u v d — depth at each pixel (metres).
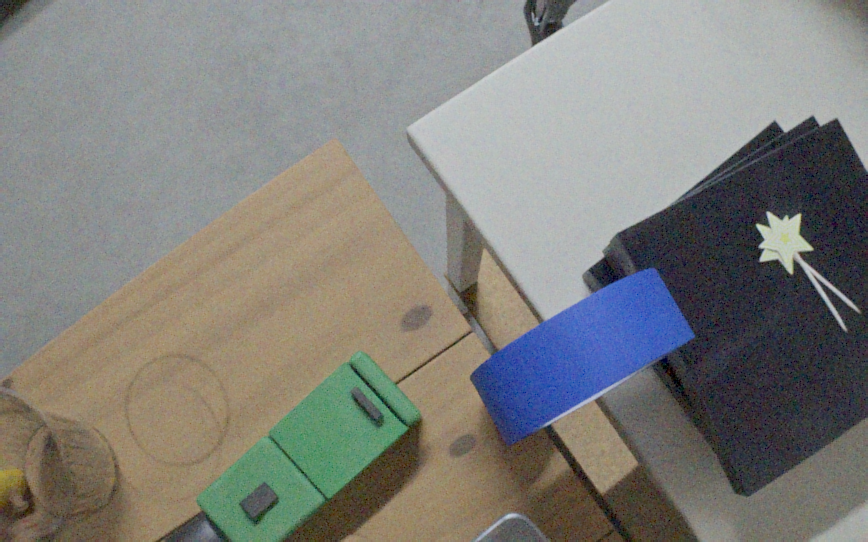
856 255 0.479
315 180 0.518
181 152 1.464
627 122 0.576
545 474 0.485
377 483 0.485
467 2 1.510
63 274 1.426
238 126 1.471
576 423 1.077
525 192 0.567
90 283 1.423
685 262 0.480
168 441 0.490
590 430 1.075
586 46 0.586
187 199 1.448
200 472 0.486
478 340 0.500
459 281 1.027
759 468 0.457
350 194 0.517
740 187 0.488
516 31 1.498
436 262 1.423
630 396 0.541
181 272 0.509
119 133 1.474
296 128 1.469
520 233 0.562
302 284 0.507
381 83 1.482
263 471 0.457
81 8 1.526
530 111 0.578
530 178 0.569
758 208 0.485
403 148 1.459
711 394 0.466
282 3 1.516
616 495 1.059
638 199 0.565
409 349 0.499
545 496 0.482
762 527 0.523
